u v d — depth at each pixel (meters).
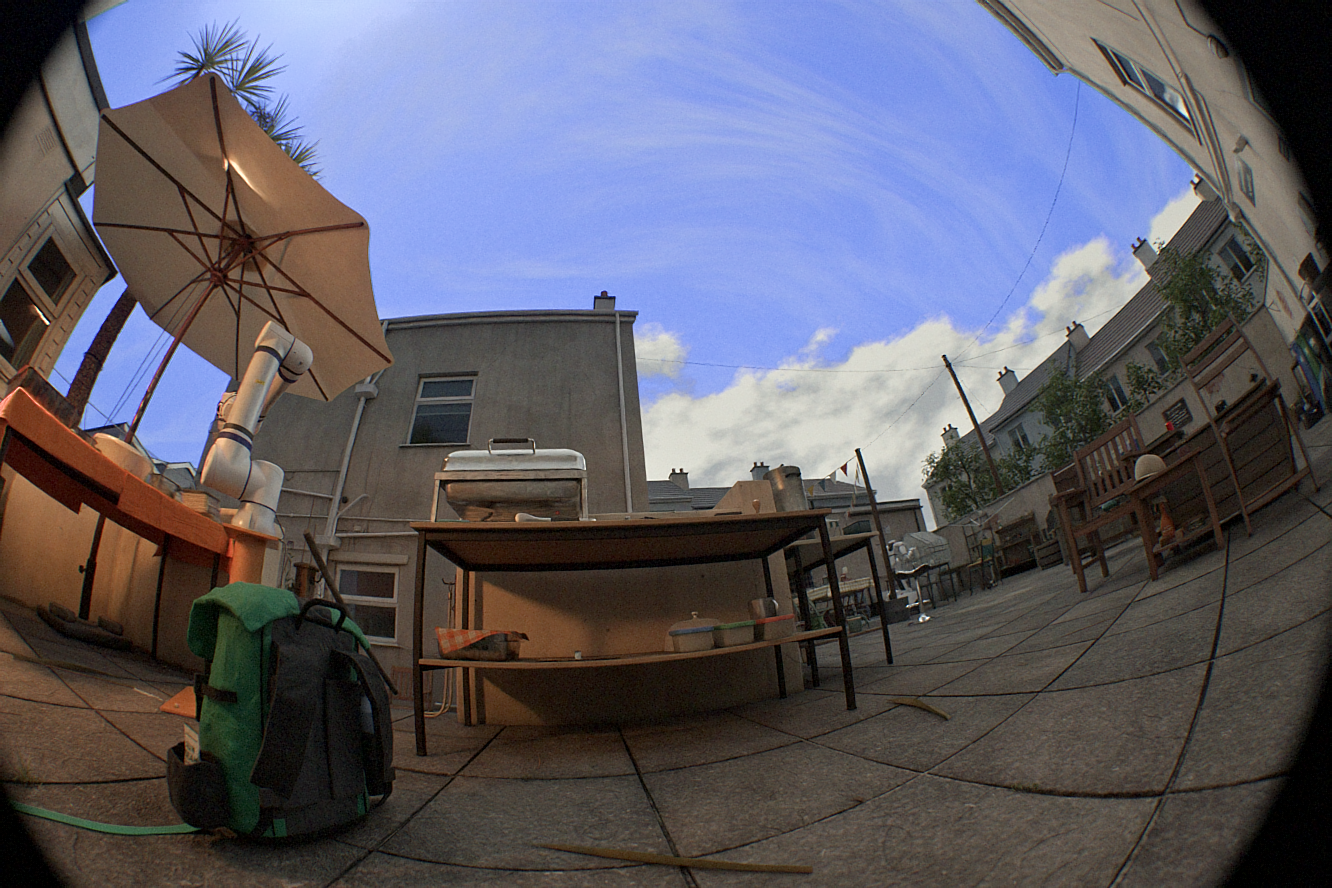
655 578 1.791
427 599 4.781
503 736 1.206
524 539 1.195
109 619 0.672
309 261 1.622
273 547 1.125
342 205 1.219
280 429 5.386
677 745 1.052
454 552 1.435
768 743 0.933
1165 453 0.871
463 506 1.399
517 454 1.426
